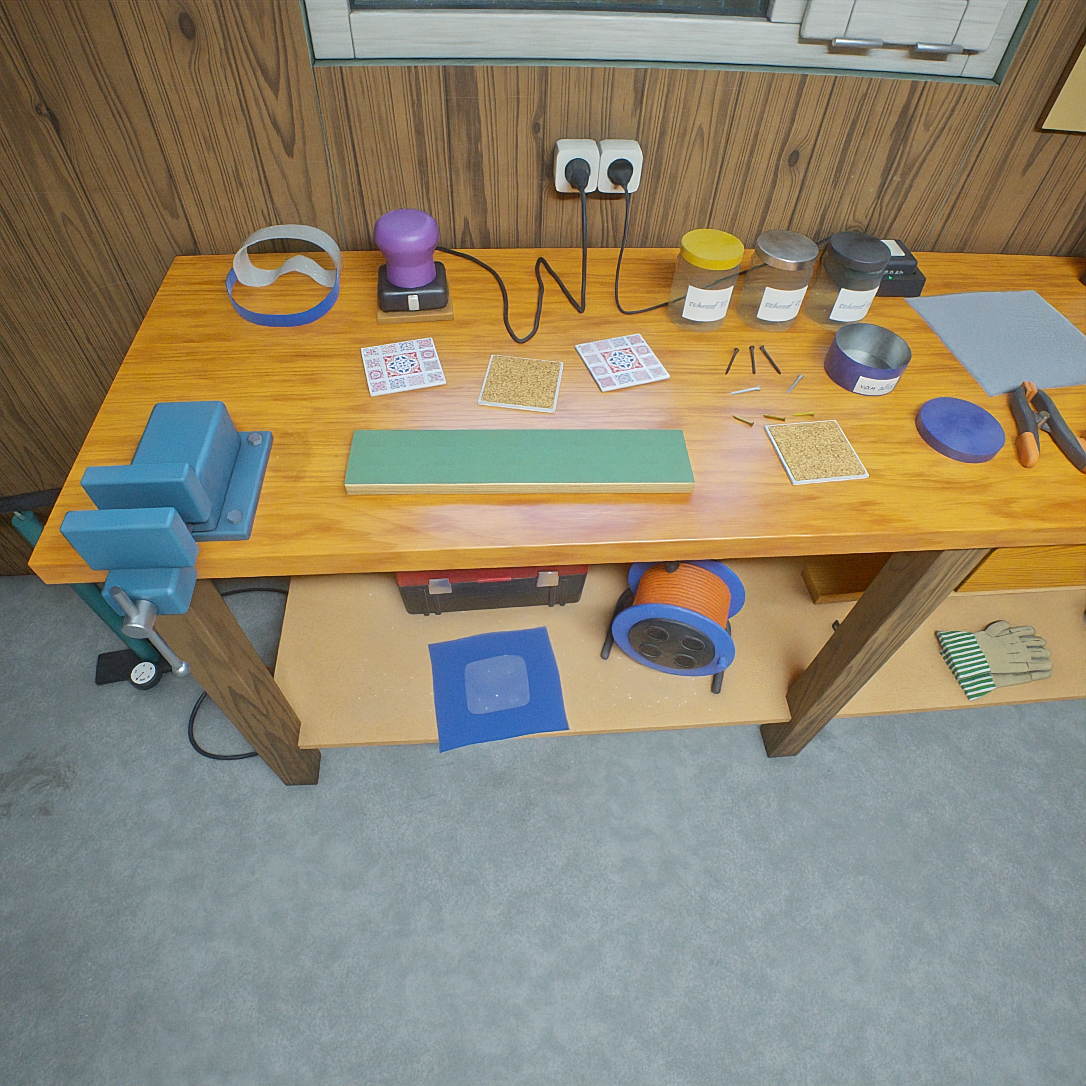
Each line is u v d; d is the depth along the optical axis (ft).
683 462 2.613
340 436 2.726
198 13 2.693
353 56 2.934
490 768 4.813
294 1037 3.793
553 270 3.522
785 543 2.517
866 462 2.733
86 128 3.000
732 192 3.489
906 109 3.191
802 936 4.202
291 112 3.036
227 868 4.339
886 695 4.604
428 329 3.177
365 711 4.424
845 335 3.111
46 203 3.252
